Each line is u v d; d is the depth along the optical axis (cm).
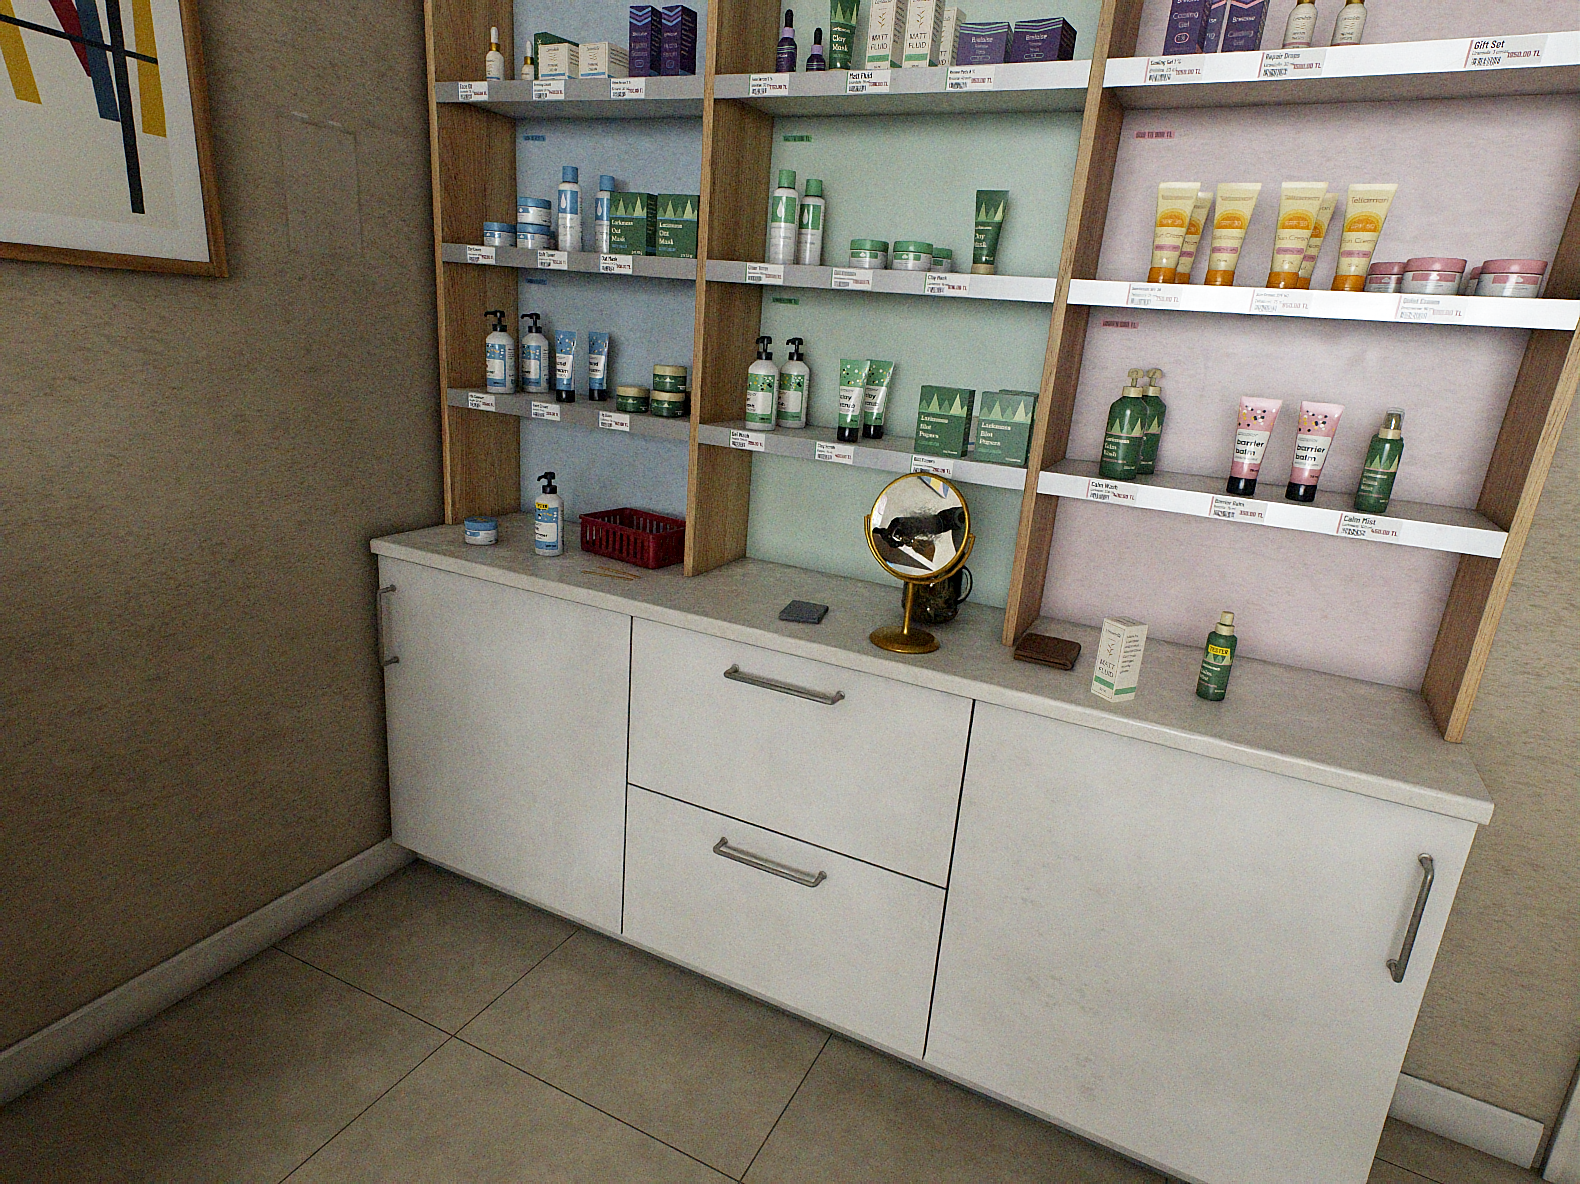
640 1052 171.1
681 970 192.8
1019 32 139.3
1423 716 142.1
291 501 176.8
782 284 161.4
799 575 191.5
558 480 221.1
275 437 171.5
